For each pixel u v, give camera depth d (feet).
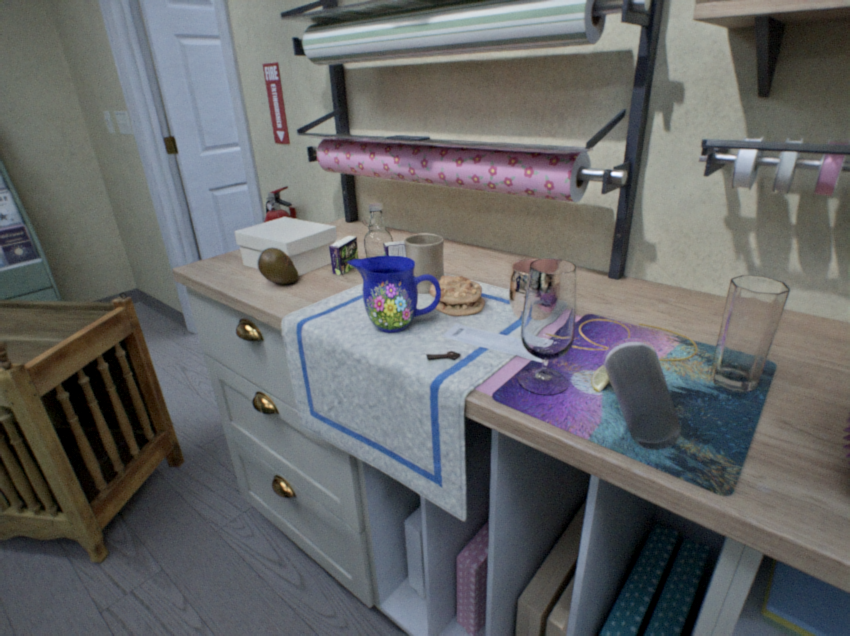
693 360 2.499
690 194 3.141
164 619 4.437
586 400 2.227
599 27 2.811
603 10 2.677
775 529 1.572
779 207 2.858
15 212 8.243
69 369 4.552
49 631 4.362
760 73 2.522
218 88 8.683
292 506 4.521
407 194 4.733
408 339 2.801
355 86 4.671
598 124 3.356
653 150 3.191
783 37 2.579
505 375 2.453
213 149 8.911
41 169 9.260
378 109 4.588
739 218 3.011
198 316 4.287
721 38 2.752
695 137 3.010
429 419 2.493
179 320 10.048
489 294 3.342
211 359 4.452
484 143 3.218
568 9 2.675
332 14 3.723
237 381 4.237
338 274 3.814
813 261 2.843
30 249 8.378
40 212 9.419
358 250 4.375
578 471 3.846
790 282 2.955
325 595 4.602
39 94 8.950
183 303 9.450
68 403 4.558
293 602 4.549
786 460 1.846
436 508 3.292
